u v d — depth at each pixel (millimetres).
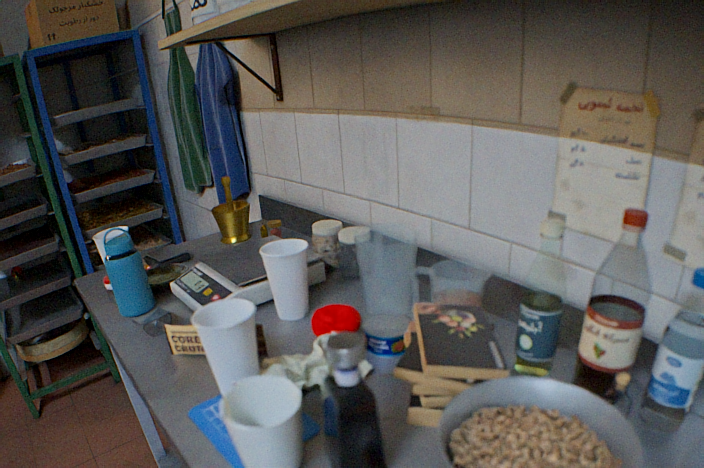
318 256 1037
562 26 567
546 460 507
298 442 582
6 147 2063
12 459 2004
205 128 1508
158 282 1141
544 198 732
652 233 612
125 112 2338
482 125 760
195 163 1741
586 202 673
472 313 720
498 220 826
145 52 1815
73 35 1610
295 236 1355
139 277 982
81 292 1185
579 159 650
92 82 2158
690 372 553
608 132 594
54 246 1958
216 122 1485
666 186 566
